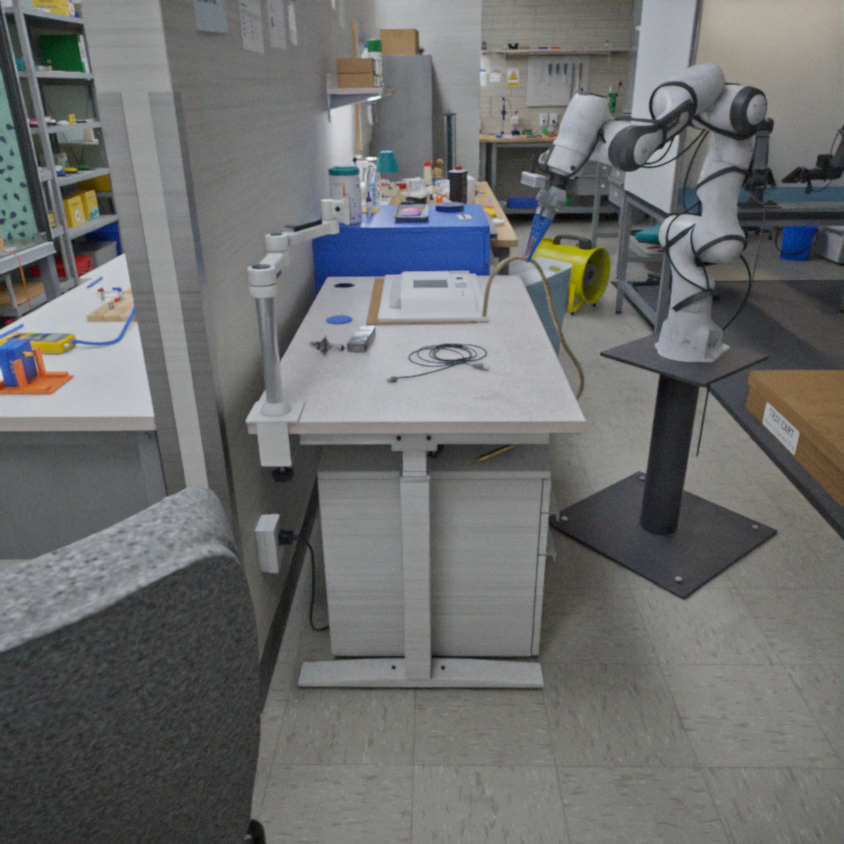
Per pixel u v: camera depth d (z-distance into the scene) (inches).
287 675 71.27
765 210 134.69
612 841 55.20
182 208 48.15
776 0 154.02
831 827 56.00
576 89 290.92
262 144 69.08
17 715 23.78
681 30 130.17
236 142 59.99
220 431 55.04
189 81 48.50
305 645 75.07
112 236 226.53
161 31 43.88
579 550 89.75
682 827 56.16
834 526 93.68
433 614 69.99
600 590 82.60
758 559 87.57
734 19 155.71
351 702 68.03
